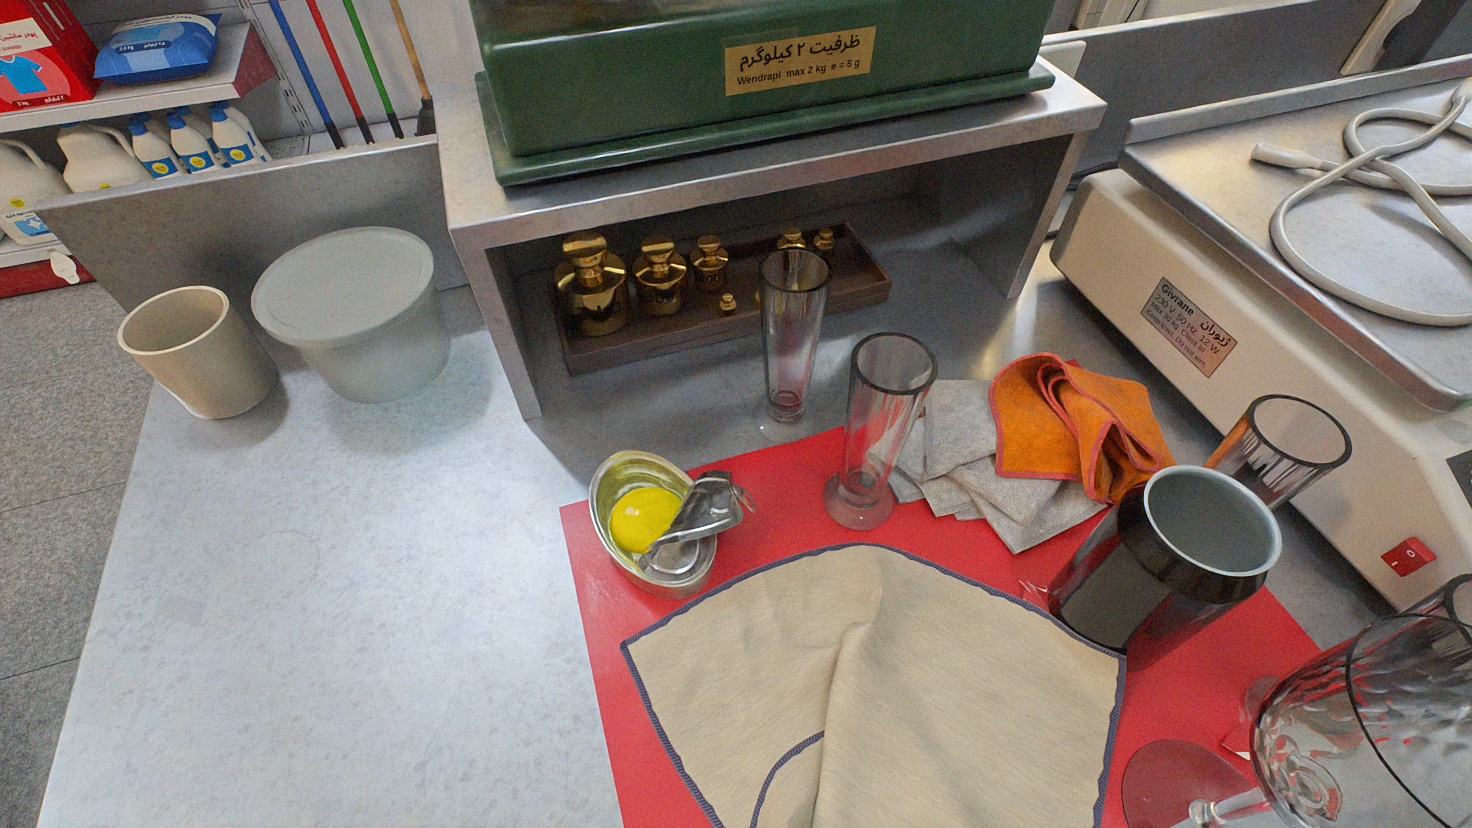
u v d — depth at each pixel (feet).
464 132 1.372
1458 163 1.553
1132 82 2.160
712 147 1.293
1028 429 1.409
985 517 1.413
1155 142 1.609
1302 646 1.263
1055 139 1.560
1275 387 1.375
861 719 1.129
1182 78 2.216
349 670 1.241
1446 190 1.453
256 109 6.824
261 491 1.485
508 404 1.642
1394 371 1.179
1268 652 1.256
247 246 1.635
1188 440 1.572
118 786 1.120
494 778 1.128
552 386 1.678
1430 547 1.179
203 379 1.517
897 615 1.281
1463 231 1.389
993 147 1.433
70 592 4.385
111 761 1.144
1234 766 1.134
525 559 1.382
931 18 1.277
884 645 1.229
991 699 1.200
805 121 1.318
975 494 1.419
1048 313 1.845
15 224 5.784
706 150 1.327
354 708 1.199
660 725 1.173
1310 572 1.362
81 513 4.758
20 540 4.623
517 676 1.234
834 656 1.214
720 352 1.752
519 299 1.882
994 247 1.872
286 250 1.674
